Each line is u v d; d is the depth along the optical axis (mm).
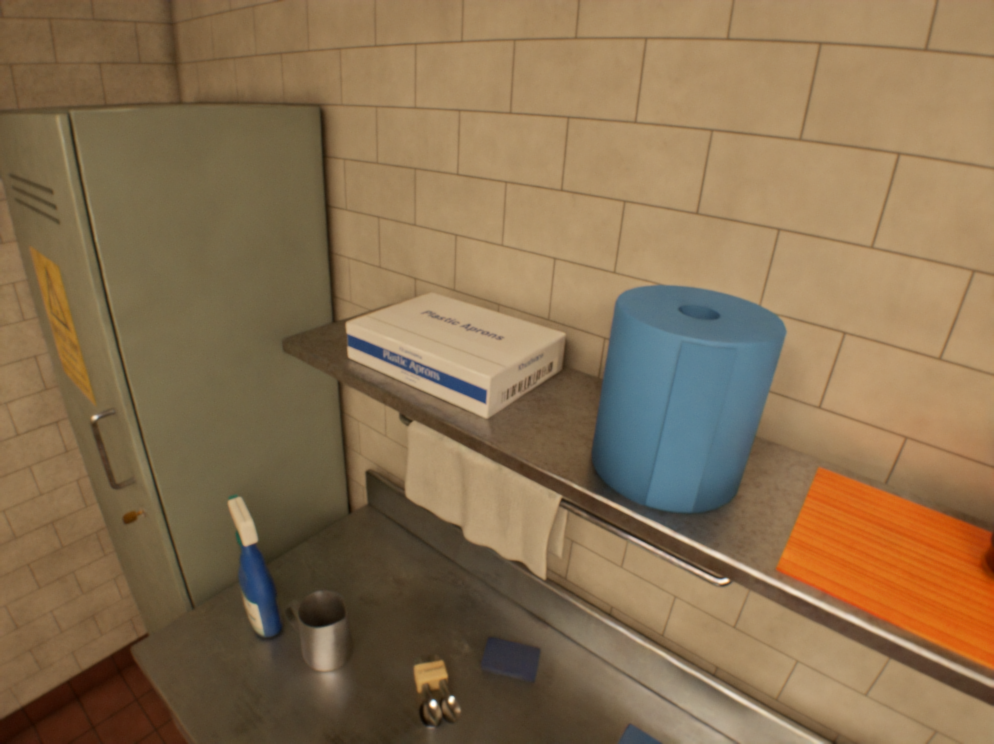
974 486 561
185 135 858
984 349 520
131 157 805
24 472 1384
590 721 881
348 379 805
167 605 1281
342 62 981
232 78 1225
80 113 731
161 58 1340
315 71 1035
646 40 641
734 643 834
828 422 648
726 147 625
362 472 1391
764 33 560
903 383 581
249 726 839
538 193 810
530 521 878
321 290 1175
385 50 907
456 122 862
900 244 543
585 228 779
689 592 860
